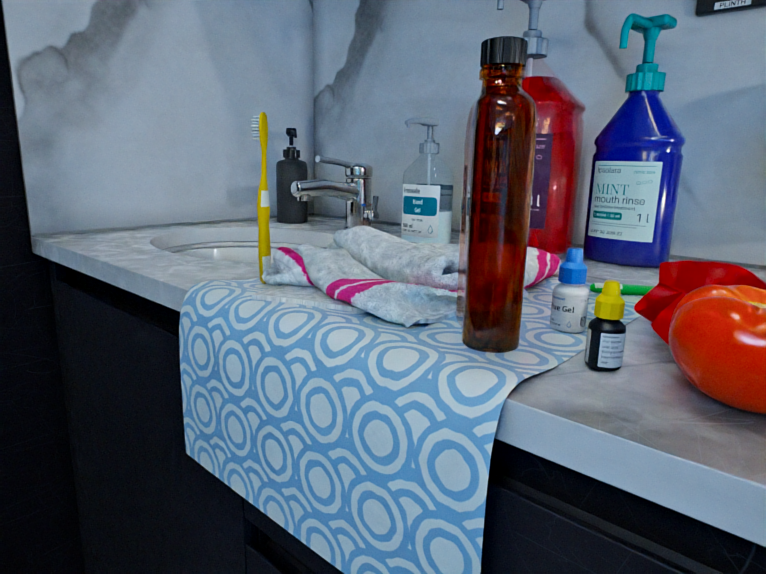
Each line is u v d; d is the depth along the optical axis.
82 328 0.833
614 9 0.791
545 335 0.415
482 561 0.360
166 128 1.008
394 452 0.346
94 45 0.895
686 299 0.313
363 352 0.375
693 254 0.769
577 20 0.829
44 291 0.908
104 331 0.771
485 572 0.360
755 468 0.238
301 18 1.194
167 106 1.003
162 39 0.976
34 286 0.895
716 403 0.304
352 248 0.569
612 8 0.793
